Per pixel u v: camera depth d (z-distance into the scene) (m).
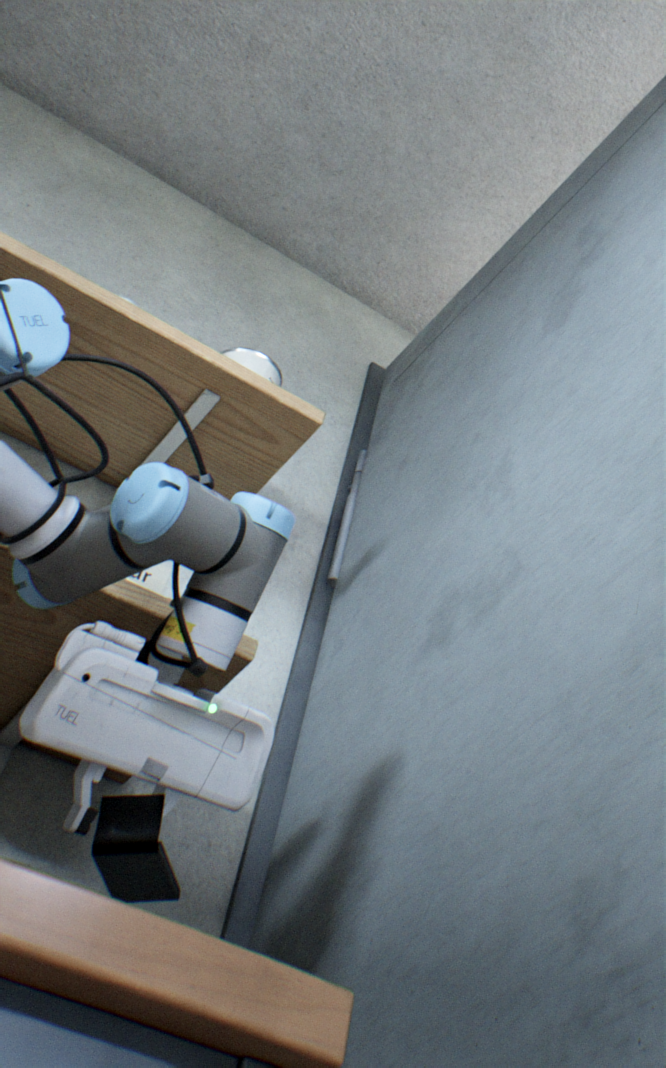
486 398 1.470
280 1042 0.623
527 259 1.644
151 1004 0.602
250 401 1.370
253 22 1.757
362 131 1.856
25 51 1.794
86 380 1.356
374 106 1.831
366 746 1.201
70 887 0.604
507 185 1.906
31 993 0.588
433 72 1.795
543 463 1.230
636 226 1.387
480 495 1.317
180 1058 0.611
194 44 1.779
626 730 0.868
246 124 1.854
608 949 0.764
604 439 1.148
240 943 1.193
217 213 1.950
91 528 0.965
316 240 1.977
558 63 1.782
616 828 0.819
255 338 1.805
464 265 1.999
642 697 0.874
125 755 0.929
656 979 0.719
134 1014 0.607
